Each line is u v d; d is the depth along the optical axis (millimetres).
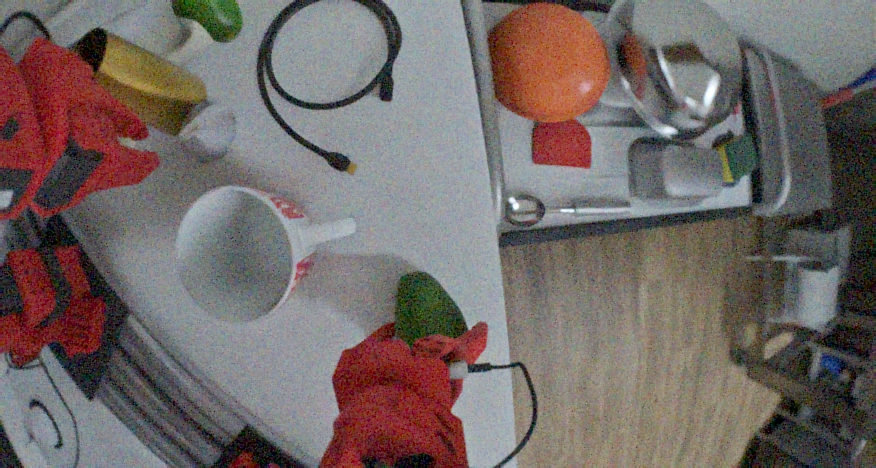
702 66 309
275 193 222
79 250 214
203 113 223
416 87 282
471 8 325
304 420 294
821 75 600
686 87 330
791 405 1708
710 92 324
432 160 289
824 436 1107
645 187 448
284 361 287
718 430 1537
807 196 533
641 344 1363
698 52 303
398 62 278
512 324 1269
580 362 1325
